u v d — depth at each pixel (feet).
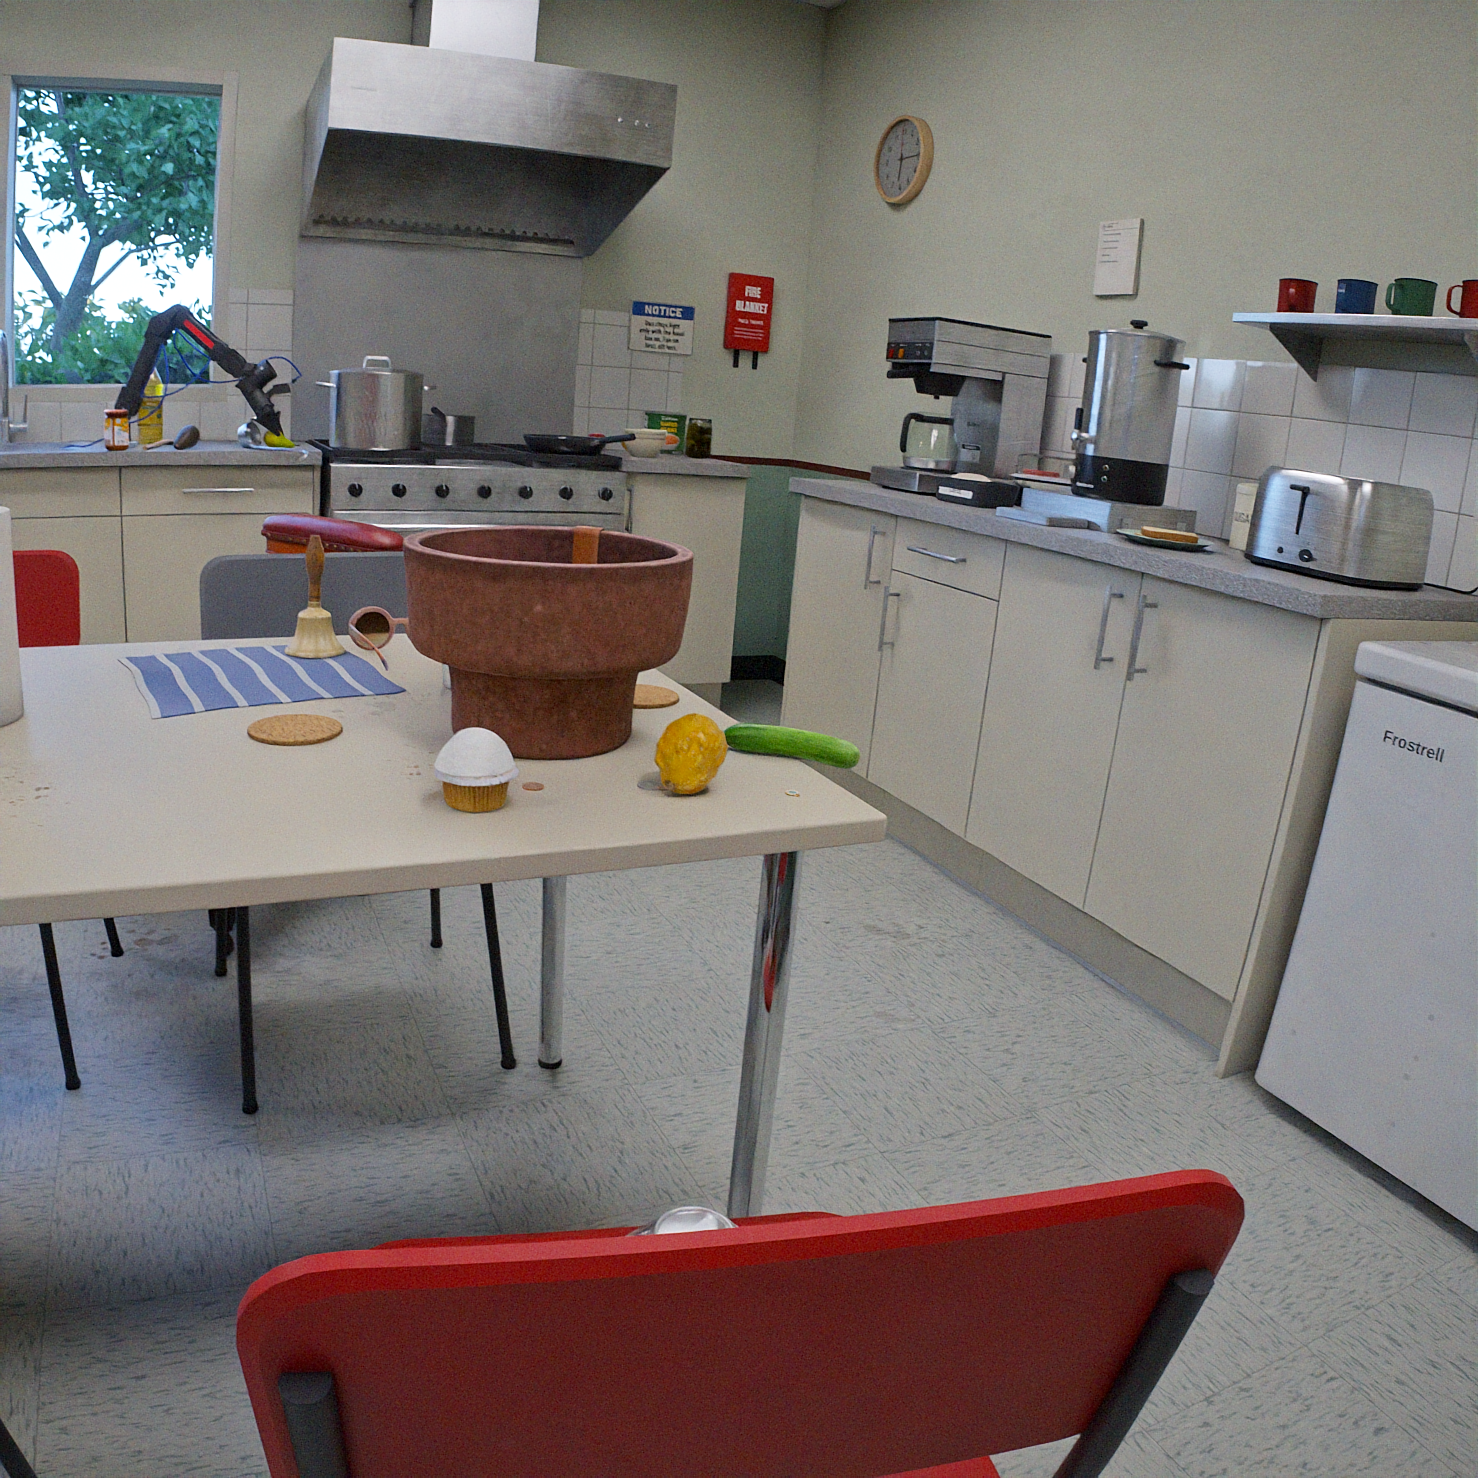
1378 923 5.447
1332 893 5.711
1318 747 5.913
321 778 3.410
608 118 9.949
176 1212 4.763
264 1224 4.776
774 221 13.614
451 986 7.013
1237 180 7.945
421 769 3.562
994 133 10.486
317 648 4.846
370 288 11.946
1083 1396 1.662
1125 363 7.736
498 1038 6.487
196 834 2.914
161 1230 4.636
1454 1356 4.268
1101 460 8.000
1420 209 6.588
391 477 10.419
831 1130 5.866
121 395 10.079
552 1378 1.356
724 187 13.220
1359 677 5.901
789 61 13.017
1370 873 5.486
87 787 3.169
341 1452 1.321
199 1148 5.223
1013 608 8.077
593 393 13.358
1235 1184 5.506
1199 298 8.457
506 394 12.950
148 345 9.990
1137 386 7.745
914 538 9.135
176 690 4.216
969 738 8.646
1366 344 7.132
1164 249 8.724
